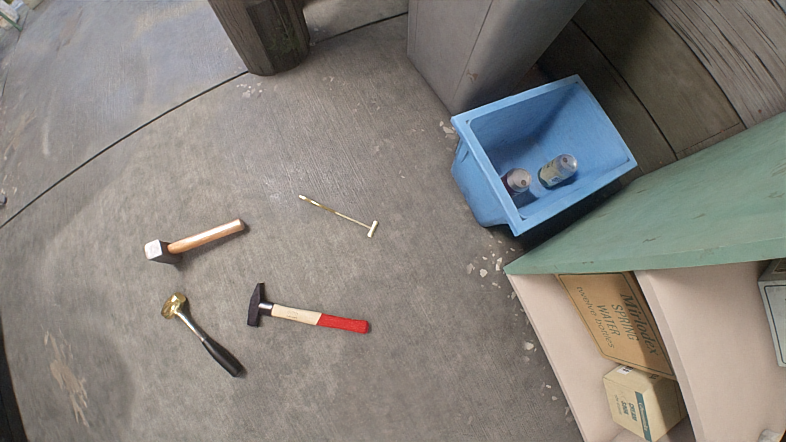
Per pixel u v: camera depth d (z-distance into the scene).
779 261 0.235
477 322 0.660
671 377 0.341
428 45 0.703
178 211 0.733
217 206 0.737
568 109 0.628
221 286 0.681
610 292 0.429
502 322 0.659
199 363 0.627
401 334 0.654
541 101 0.593
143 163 0.774
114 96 0.852
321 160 0.771
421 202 0.740
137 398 0.591
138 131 0.806
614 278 0.407
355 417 0.601
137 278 0.681
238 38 0.689
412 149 0.780
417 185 0.752
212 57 0.881
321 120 0.805
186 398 0.600
